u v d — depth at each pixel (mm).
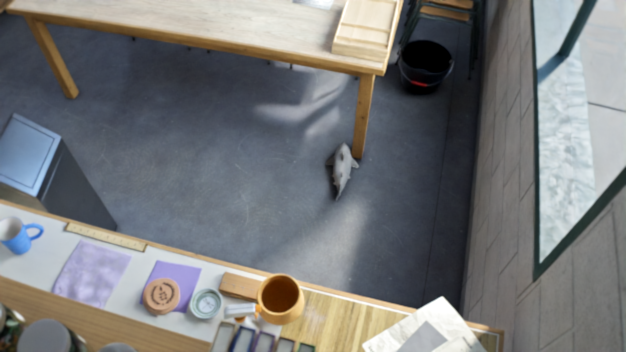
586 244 1084
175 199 2669
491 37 3118
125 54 3353
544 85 1799
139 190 2700
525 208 1626
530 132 1764
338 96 3127
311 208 2646
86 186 2205
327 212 2632
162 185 2721
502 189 2010
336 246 2516
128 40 3441
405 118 3026
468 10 2835
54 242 1530
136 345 773
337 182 2666
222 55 3345
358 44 2210
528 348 1294
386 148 2888
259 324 1391
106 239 1535
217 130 2954
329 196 2691
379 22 2307
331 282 2403
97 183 2724
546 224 1451
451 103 3107
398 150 2881
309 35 2323
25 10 2458
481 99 3031
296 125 2983
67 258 1499
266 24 2369
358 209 2645
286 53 2256
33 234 1545
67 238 1540
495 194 2115
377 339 1368
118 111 3041
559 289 1182
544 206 1488
